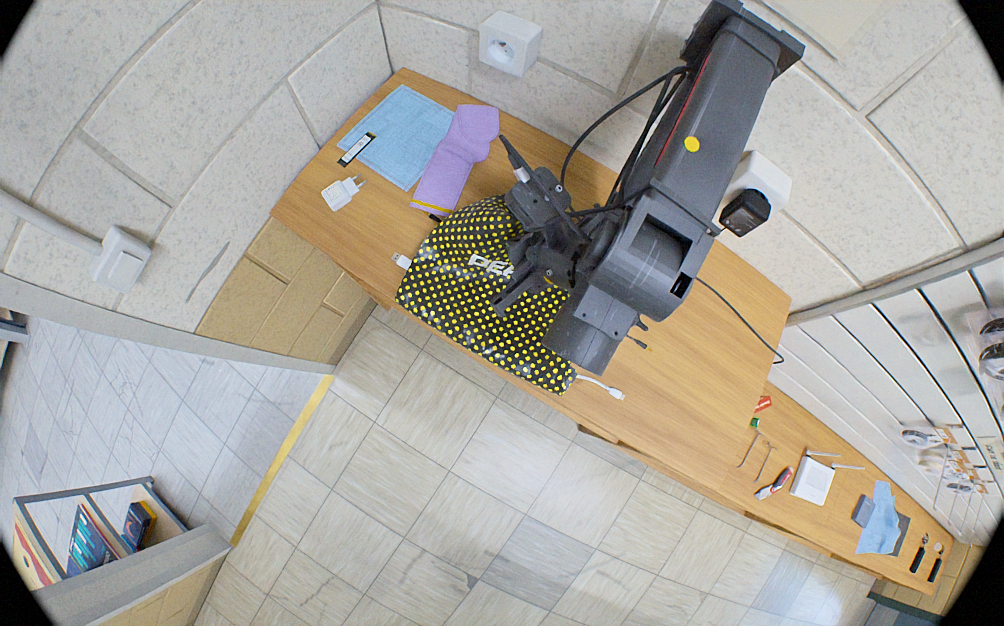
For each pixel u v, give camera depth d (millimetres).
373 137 622
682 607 1217
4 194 151
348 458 1325
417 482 1320
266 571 1174
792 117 335
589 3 370
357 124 630
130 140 296
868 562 792
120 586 563
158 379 1326
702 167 232
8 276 189
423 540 1267
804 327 614
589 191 621
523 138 639
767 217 409
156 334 486
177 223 440
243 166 511
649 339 568
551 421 1399
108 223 320
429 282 553
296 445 1320
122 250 336
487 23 434
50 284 258
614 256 242
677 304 241
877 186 311
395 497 1301
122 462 1206
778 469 885
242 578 1150
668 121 346
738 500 863
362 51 588
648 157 382
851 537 823
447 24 520
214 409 1323
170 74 298
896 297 383
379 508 1287
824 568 1243
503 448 1368
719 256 609
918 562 742
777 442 905
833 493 866
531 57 476
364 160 613
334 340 1260
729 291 595
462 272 567
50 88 161
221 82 377
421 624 1172
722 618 1196
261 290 736
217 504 1225
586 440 1388
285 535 1226
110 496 1148
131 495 1091
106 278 326
